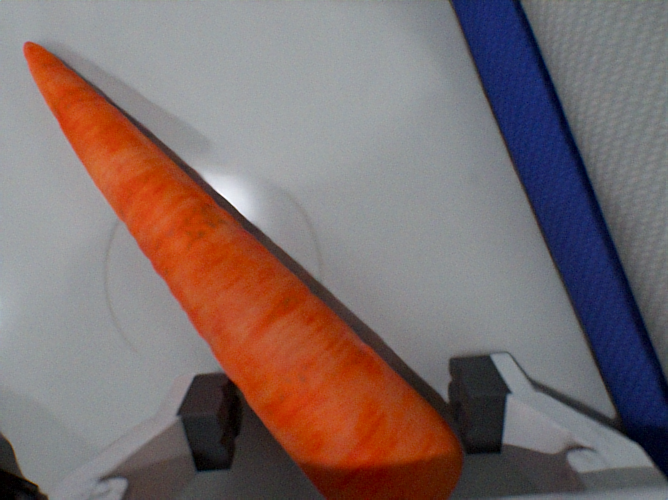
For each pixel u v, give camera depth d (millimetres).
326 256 121
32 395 124
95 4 127
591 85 83
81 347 124
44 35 128
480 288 119
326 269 121
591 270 102
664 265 81
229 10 125
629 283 90
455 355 119
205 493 121
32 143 127
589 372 117
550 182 104
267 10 125
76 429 123
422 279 120
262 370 91
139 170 103
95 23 127
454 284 119
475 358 103
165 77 125
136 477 83
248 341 92
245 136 124
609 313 102
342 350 94
